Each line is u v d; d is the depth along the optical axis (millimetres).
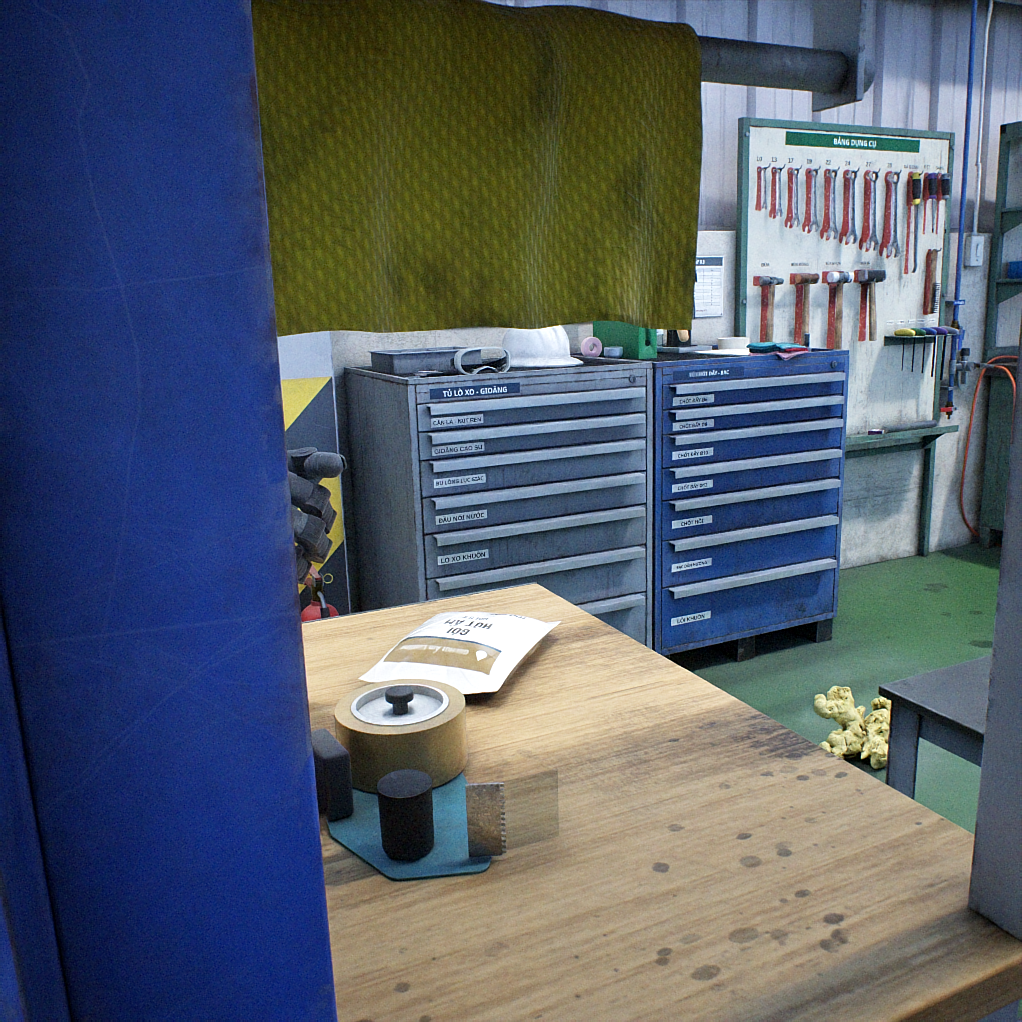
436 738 686
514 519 2600
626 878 582
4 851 89
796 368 2925
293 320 451
